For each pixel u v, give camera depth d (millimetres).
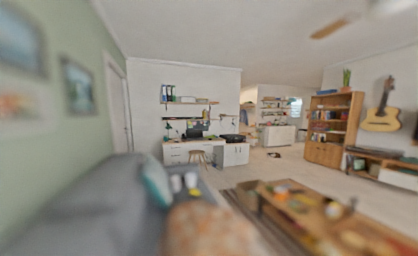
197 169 1367
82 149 800
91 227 365
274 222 1168
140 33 1455
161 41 1615
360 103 2075
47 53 583
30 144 484
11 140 423
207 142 2121
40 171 517
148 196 1030
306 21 1288
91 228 363
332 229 722
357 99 2040
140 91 2175
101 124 1078
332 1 1062
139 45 1703
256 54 1980
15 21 450
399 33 1491
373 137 2010
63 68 659
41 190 517
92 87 942
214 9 1134
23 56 470
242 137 2392
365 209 1328
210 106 2553
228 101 2643
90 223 378
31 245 314
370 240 677
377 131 1869
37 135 513
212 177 2038
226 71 2537
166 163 1984
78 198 493
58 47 651
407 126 1728
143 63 2126
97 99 1033
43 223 385
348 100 2103
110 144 1244
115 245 428
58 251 300
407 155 1740
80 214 429
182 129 2467
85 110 845
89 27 973
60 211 445
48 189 548
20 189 441
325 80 2546
